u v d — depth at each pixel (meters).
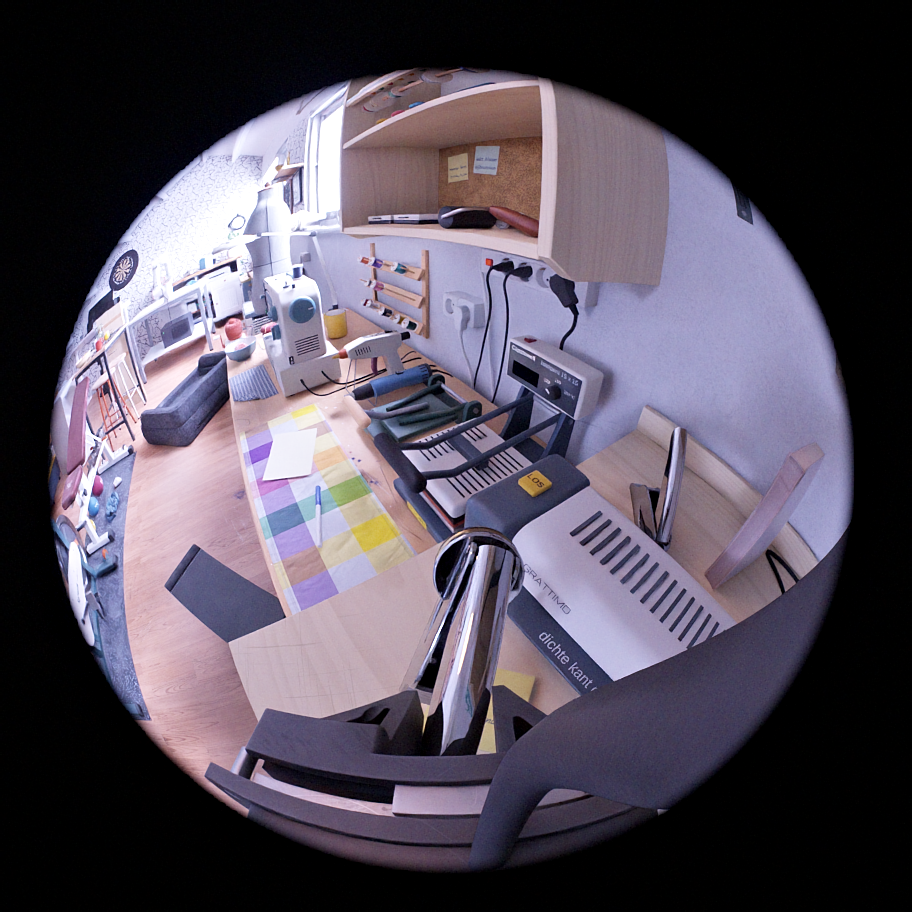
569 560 0.260
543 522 0.289
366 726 0.060
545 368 0.529
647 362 0.473
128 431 2.064
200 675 0.888
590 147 0.191
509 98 0.191
